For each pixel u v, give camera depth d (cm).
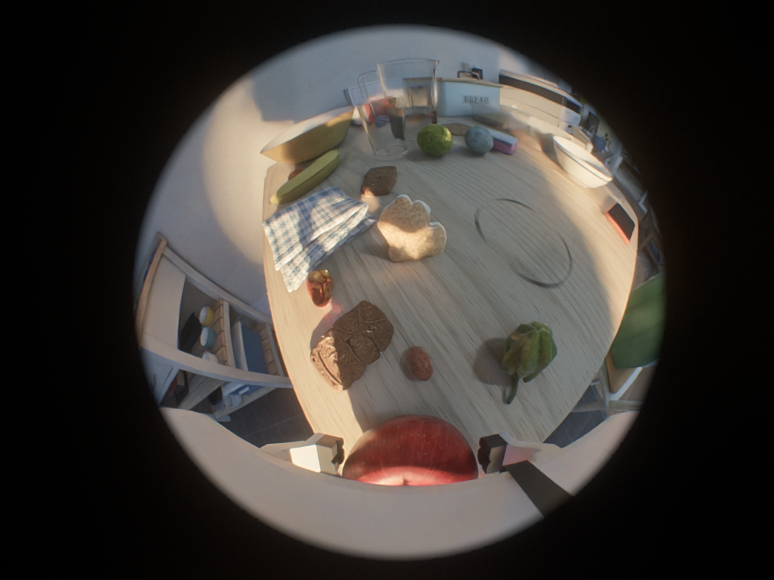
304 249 18.4
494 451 5.9
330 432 12.0
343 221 19.1
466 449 6.7
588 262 14.5
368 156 28.9
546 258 15.6
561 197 19.3
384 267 17.7
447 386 12.7
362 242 19.4
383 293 16.6
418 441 6.6
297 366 14.7
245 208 47.9
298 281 17.2
